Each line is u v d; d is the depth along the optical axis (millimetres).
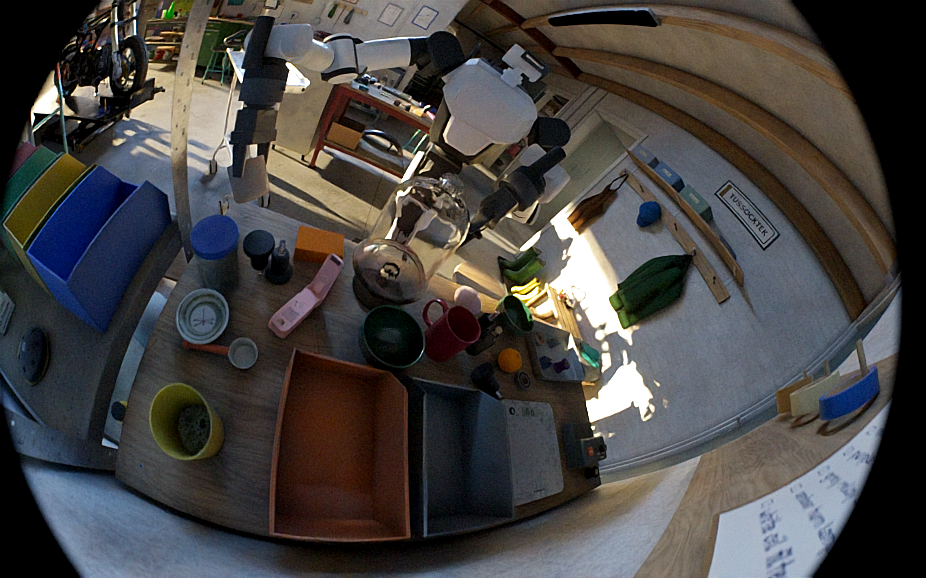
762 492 63
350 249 558
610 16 734
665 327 1373
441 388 452
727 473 165
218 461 216
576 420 695
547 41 2332
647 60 1082
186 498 154
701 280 1190
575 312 2119
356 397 394
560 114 2987
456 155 761
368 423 381
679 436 1039
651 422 1247
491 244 2900
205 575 62
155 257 237
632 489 433
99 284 119
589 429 658
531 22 1858
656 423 1214
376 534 212
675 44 637
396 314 471
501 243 3073
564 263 2384
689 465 392
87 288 96
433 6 1955
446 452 425
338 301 474
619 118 2022
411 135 3555
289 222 493
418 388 356
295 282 437
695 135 1217
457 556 255
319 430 330
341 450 332
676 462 687
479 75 513
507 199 514
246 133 289
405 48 463
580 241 2270
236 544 150
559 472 516
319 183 1849
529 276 2647
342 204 1875
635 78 1542
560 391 724
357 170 2238
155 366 210
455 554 264
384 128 3181
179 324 251
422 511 242
